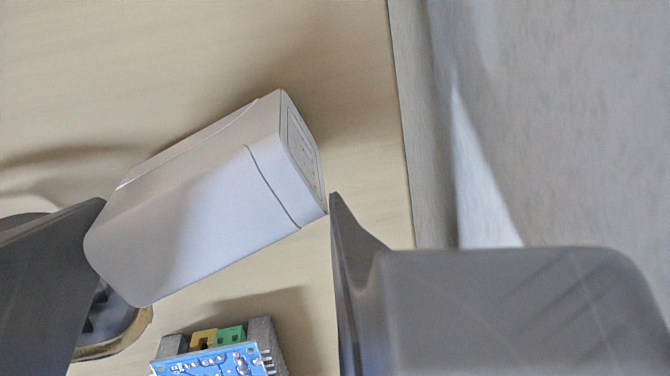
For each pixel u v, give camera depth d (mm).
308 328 218
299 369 230
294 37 159
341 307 89
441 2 190
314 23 158
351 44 162
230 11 154
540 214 136
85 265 137
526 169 139
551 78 114
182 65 160
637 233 92
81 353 142
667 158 80
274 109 141
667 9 73
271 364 199
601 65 93
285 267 202
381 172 185
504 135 151
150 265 130
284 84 166
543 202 132
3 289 104
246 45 159
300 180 123
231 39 158
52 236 121
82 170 175
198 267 132
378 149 180
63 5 149
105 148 171
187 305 207
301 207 126
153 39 156
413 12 241
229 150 129
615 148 94
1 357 104
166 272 132
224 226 127
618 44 87
